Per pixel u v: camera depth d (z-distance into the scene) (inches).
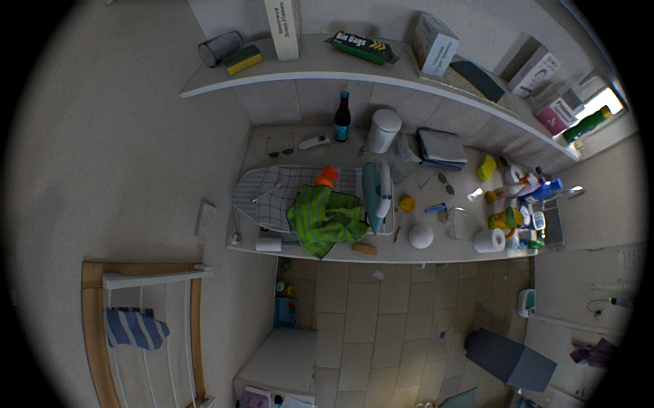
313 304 54.63
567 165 19.98
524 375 18.32
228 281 26.15
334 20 12.26
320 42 13.20
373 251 23.30
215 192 22.36
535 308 40.49
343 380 46.13
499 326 46.16
